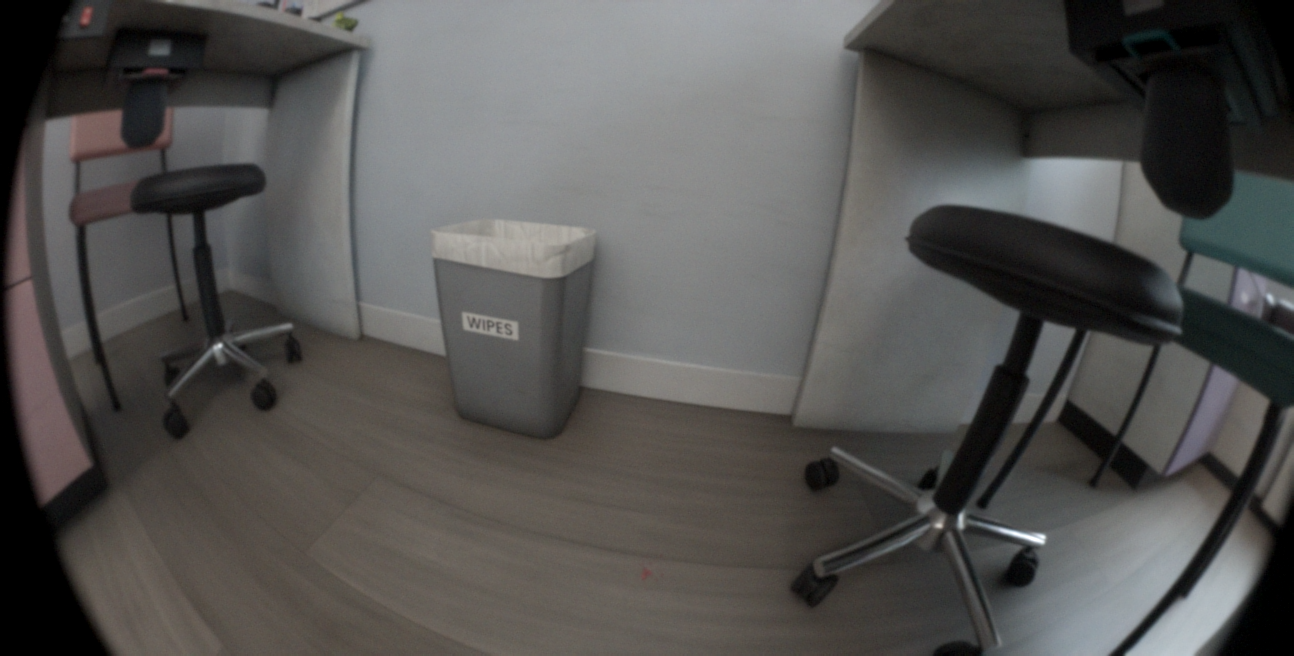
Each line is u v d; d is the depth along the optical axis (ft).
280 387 1.726
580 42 2.002
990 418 0.999
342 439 1.543
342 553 0.946
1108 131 0.962
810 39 1.871
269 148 2.178
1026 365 0.921
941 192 1.867
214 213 2.491
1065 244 0.546
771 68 1.953
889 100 1.764
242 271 2.803
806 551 1.389
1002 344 2.244
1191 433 0.785
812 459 2.044
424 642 0.759
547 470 1.753
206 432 1.065
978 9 0.915
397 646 0.702
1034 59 1.022
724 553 1.383
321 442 1.459
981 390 2.364
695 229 2.265
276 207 2.331
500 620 0.940
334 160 2.160
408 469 1.516
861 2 1.750
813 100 1.979
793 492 1.770
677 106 2.073
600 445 2.015
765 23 1.874
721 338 2.439
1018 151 1.705
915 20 1.216
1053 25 0.722
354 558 0.952
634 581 1.213
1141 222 1.486
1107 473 1.475
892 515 1.569
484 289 1.713
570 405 2.199
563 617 1.011
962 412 2.239
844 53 1.869
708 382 2.491
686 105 2.066
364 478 1.360
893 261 2.016
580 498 1.610
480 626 0.894
